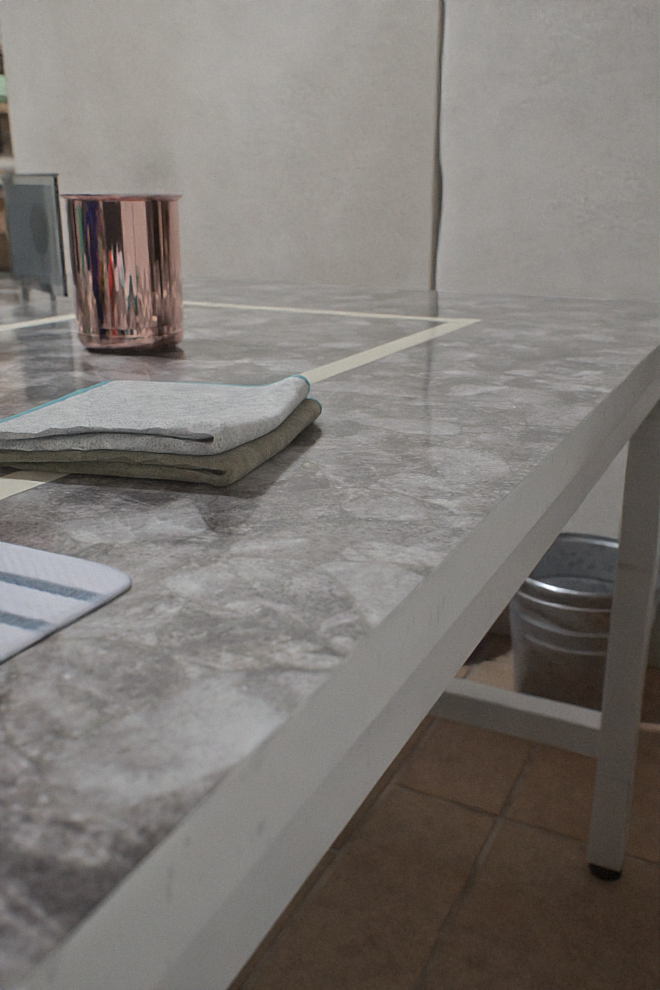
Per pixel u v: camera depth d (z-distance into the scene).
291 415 0.476
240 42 1.806
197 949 0.221
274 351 0.727
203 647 0.259
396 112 1.708
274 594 0.293
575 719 1.197
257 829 0.219
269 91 1.806
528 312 0.961
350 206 1.797
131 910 0.175
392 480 0.407
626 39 1.515
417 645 0.308
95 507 0.371
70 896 0.168
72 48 1.977
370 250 1.803
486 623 0.425
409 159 1.721
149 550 0.328
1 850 0.180
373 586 0.299
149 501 0.379
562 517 0.553
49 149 2.074
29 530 0.346
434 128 1.685
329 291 1.150
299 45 1.755
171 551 0.327
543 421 0.512
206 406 0.461
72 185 2.073
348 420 0.512
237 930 0.239
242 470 0.400
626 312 0.962
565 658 1.542
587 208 1.609
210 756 0.209
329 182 1.802
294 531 0.346
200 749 0.212
